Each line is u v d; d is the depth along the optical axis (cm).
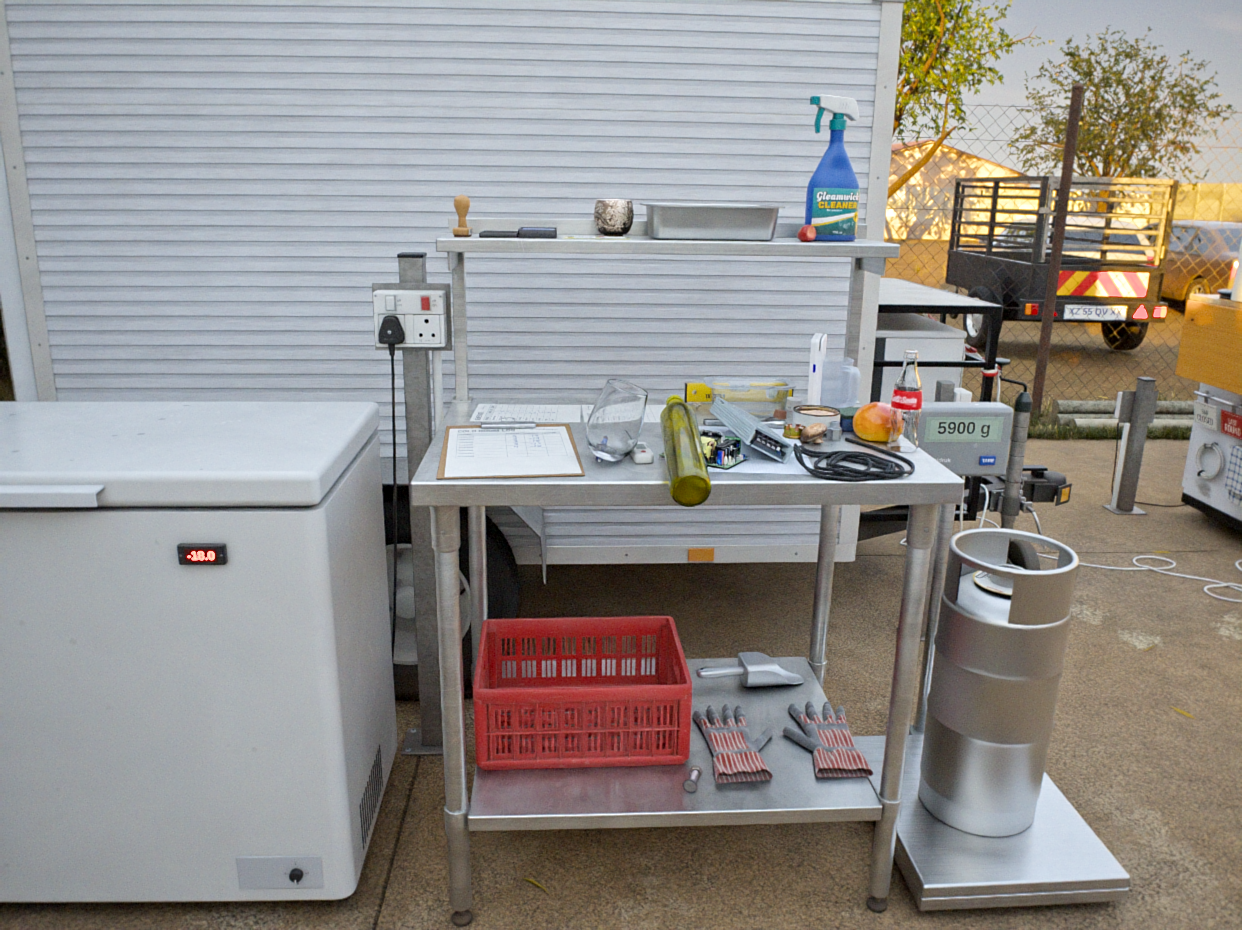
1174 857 186.9
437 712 219.3
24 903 169.5
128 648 151.7
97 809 159.7
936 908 169.4
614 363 237.4
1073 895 170.5
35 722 154.5
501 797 165.9
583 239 172.3
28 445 157.7
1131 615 297.6
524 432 169.7
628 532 250.0
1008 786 177.4
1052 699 175.6
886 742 163.9
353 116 217.6
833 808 164.4
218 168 219.0
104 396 232.0
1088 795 206.9
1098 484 435.1
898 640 158.3
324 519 149.9
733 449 151.3
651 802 165.2
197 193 220.1
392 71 215.4
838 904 174.3
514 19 213.8
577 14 214.5
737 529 251.5
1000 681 171.8
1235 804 203.6
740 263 232.4
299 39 212.3
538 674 200.1
